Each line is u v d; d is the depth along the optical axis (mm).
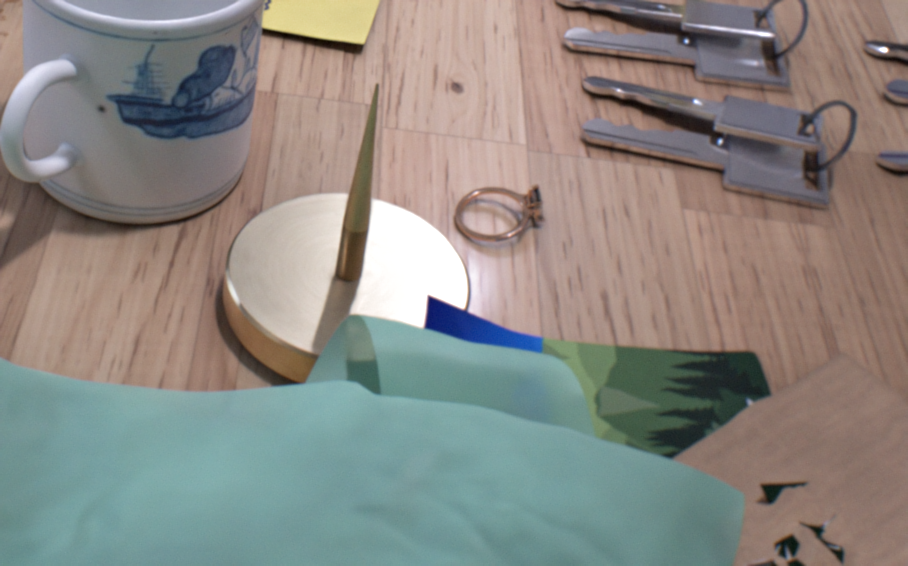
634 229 416
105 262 389
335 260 378
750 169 436
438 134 444
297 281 370
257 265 374
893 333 390
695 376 371
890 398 364
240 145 407
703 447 347
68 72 370
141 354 364
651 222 419
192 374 360
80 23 367
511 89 465
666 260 406
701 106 454
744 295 397
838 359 374
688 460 343
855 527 331
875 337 388
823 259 411
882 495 339
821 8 518
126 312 375
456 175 429
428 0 503
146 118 380
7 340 364
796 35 478
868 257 414
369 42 480
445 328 359
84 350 364
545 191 426
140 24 363
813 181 439
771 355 380
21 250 390
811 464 345
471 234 406
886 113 470
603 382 367
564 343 375
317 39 479
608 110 460
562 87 468
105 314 374
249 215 408
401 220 392
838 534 328
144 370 360
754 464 344
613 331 383
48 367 358
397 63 472
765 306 394
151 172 390
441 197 420
